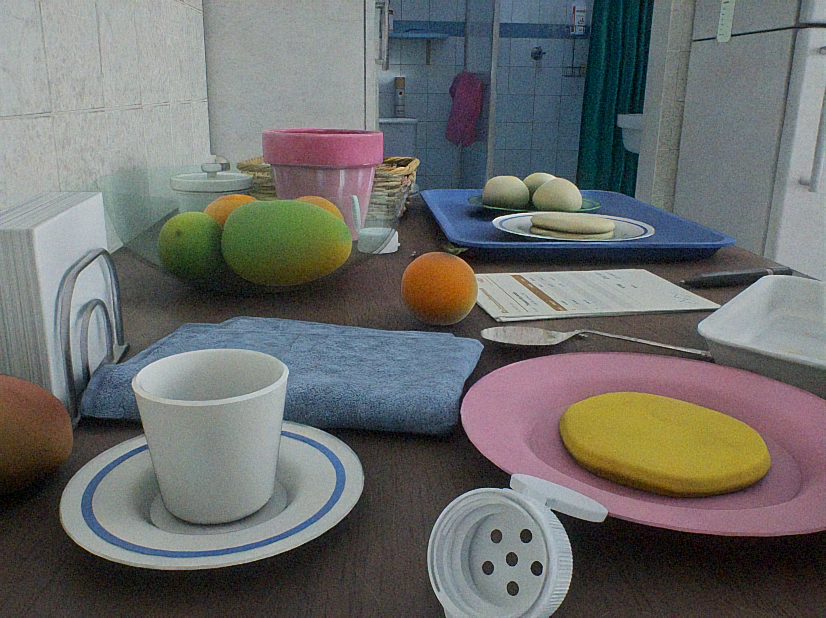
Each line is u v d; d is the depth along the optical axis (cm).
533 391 42.1
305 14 135.2
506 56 414.5
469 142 372.1
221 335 50.4
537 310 61.7
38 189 63.0
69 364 39.6
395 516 32.4
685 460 34.1
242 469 29.6
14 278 37.2
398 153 406.4
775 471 35.7
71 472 35.6
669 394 43.7
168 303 63.3
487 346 54.0
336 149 83.4
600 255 80.5
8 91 57.6
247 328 53.2
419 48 410.0
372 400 39.2
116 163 84.1
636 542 30.8
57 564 28.8
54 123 66.6
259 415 29.2
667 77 237.2
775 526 28.7
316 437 36.3
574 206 103.1
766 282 59.2
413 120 401.3
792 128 179.5
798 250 187.7
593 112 339.2
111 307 51.3
